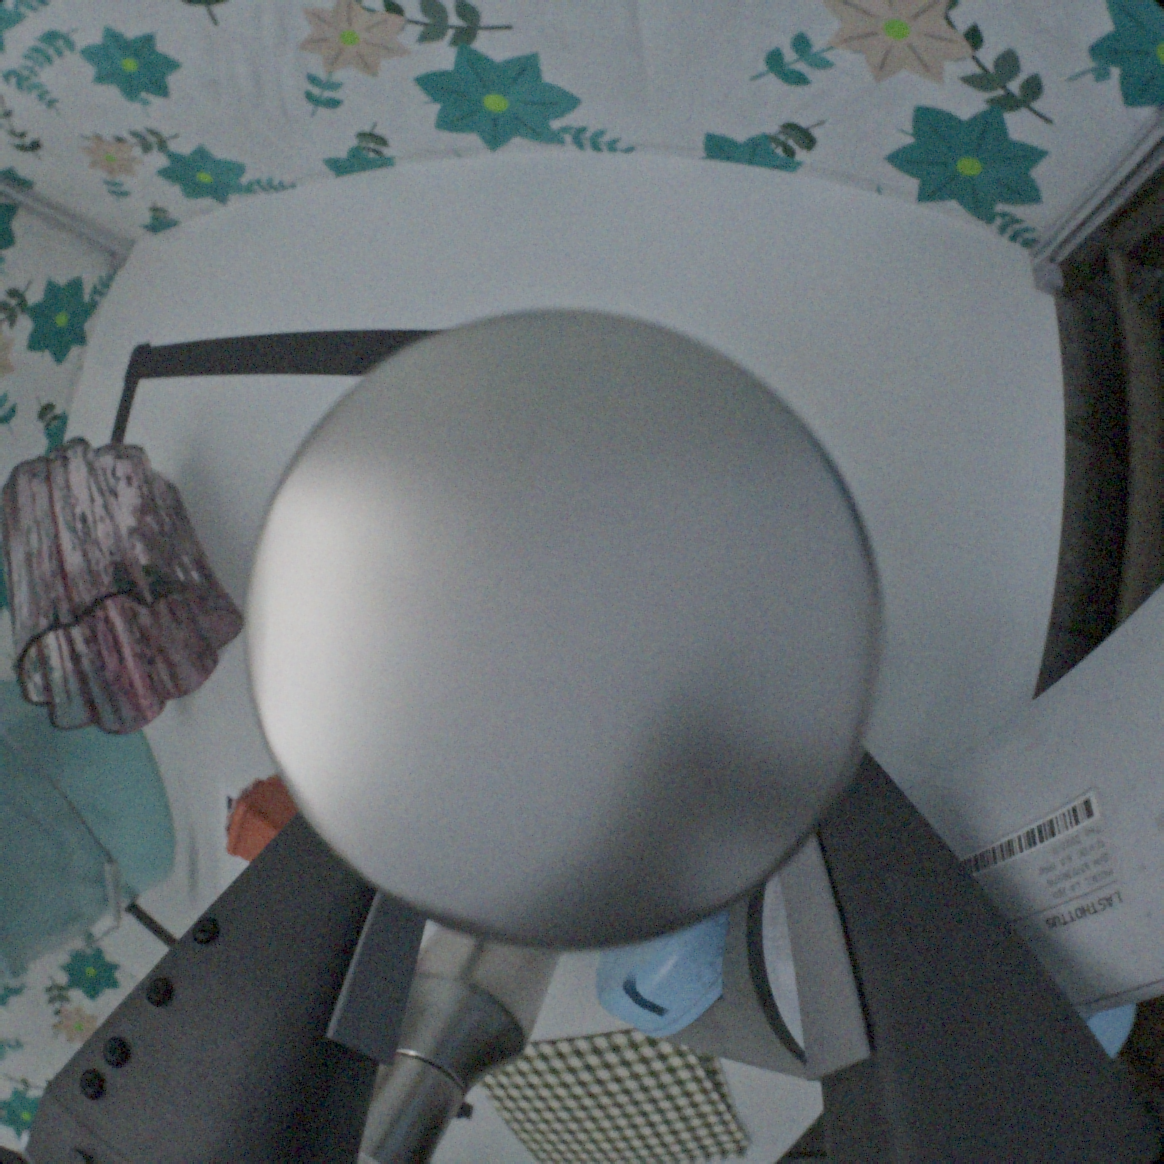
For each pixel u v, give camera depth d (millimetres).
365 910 54
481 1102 324
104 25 96
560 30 191
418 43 201
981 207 231
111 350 418
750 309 288
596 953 305
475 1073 157
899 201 265
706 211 293
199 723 372
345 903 53
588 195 308
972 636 261
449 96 255
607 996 119
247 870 55
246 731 360
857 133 219
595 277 307
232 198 368
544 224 314
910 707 269
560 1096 303
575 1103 300
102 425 414
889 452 273
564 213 311
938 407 265
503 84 242
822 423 281
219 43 163
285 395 353
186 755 377
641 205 301
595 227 307
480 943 220
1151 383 585
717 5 153
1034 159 163
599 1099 296
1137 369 594
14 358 327
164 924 402
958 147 191
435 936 230
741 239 289
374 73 226
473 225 325
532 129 289
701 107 240
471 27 189
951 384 263
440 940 223
